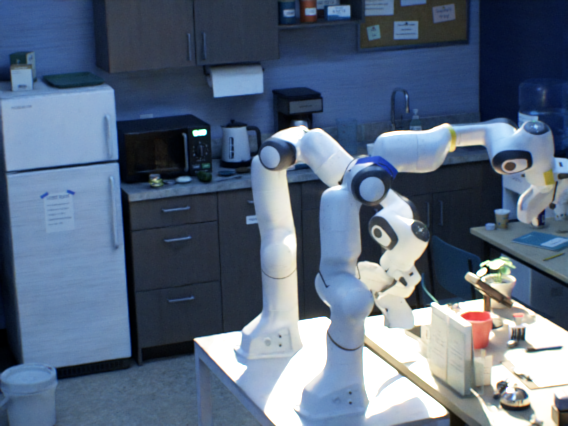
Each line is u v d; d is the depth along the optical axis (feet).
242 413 19.553
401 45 23.883
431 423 11.807
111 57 21.008
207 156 21.650
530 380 12.346
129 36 21.032
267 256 12.999
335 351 11.862
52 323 20.737
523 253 18.768
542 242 19.172
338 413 11.856
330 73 23.609
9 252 20.614
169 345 21.915
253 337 13.369
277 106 22.783
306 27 22.131
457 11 24.144
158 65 21.312
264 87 23.228
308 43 23.327
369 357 13.272
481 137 11.821
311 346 13.634
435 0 23.935
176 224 21.130
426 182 22.555
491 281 14.603
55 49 21.770
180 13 21.239
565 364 12.697
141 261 21.065
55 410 19.855
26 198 20.125
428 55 24.212
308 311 22.331
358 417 11.828
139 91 22.446
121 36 20.986
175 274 21.323
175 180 21.318
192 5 21.278
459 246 23.084
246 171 21.779
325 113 23.755
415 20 23.887
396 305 13.346
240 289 21.791
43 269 20.481
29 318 20.584
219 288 21.653
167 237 21.127
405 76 24.146
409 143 11.410
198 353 13.891
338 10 22.492
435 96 24.459
